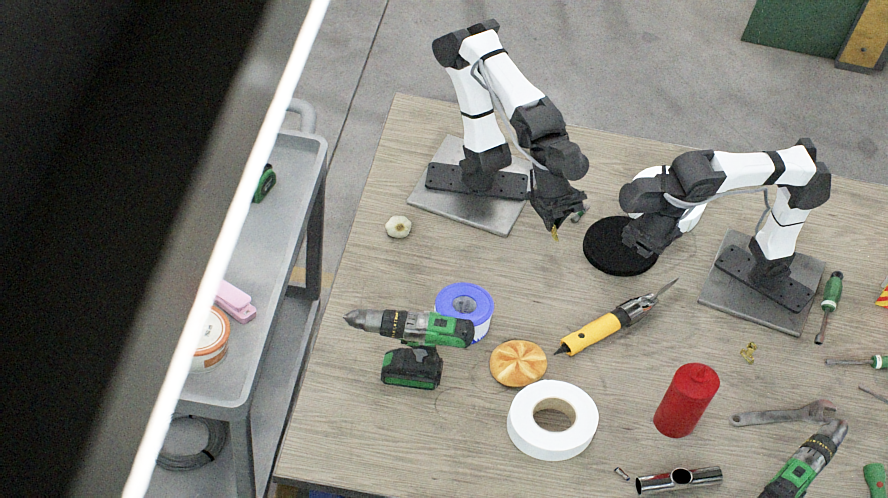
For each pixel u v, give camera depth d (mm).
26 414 170
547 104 2591
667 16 4474
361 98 4076
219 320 2583
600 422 2672
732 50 4429
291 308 3461
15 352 175
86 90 198
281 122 3978
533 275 2847
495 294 2806
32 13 169
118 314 180
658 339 2804
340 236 3779
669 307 2853
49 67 180
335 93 4072
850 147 4263
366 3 4304
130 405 186
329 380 2633
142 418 195
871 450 2727
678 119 4219
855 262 2997
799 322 2864
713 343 2818
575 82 4243
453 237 2872
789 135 4252
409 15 4302
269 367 3354
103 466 178
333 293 2747
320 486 2515
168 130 199
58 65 183
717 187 2442
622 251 2883
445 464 2568
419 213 2894
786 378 2796
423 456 2571
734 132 4224
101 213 189
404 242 2845
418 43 4238
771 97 4334
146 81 204
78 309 180
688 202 2428
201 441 3210
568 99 4198
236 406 2526
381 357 2680
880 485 2645
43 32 174
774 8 4317
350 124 4012
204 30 212
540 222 2929
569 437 2583
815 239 3017
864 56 4386
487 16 4350
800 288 2903
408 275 2800
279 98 245
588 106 4193
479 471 2571
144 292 183
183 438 3207
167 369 204
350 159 3938
